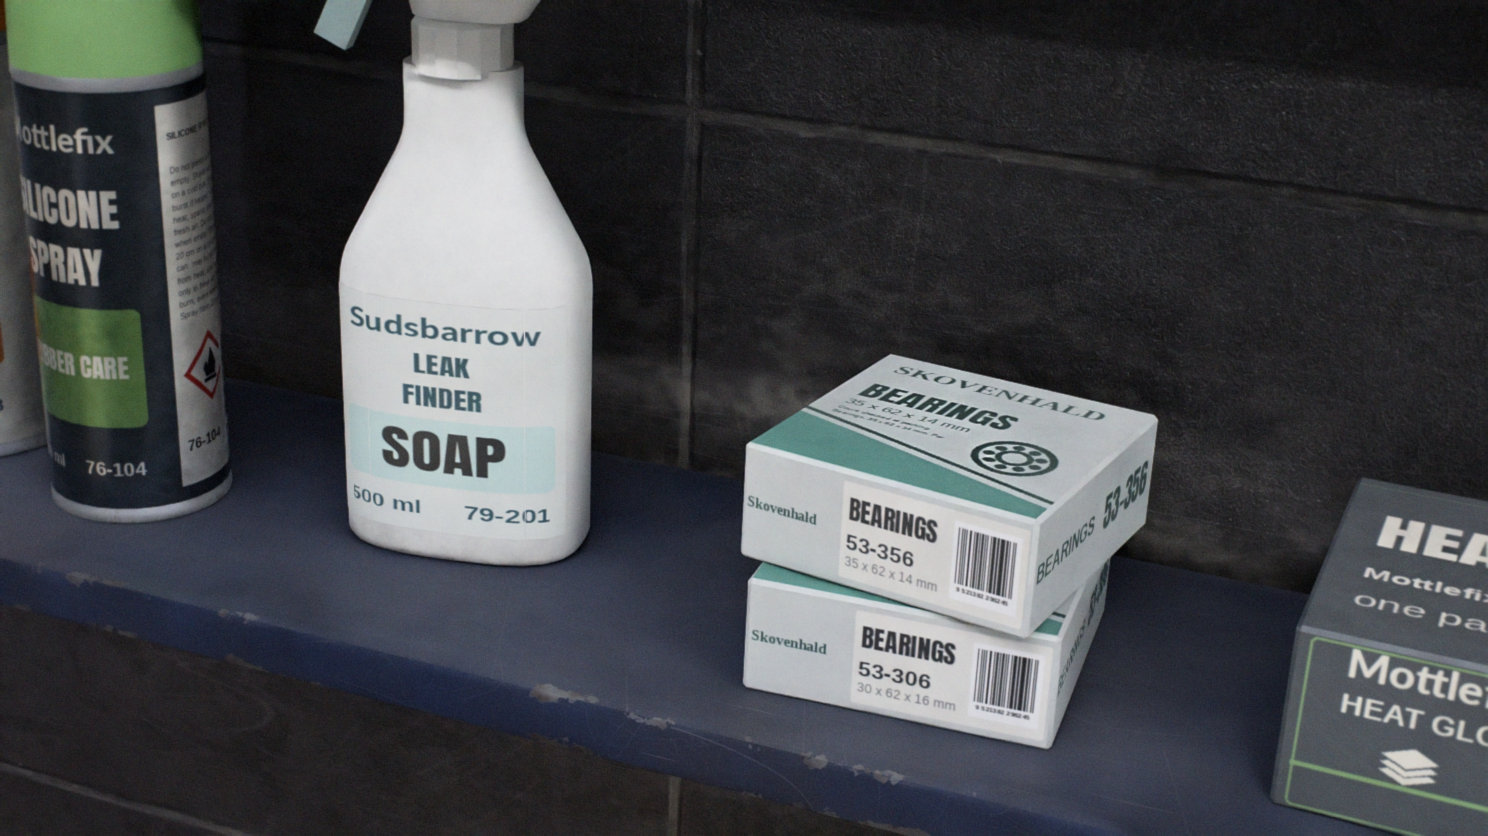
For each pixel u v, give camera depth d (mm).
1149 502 758
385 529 727
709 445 822
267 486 780
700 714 636
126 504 742
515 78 676
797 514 633
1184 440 745
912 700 633
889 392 678
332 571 716
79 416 731
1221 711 651
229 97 851
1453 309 692
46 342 728
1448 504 661
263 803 986
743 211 780
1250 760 624
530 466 708
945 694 628
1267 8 681
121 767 1015
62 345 722
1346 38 675
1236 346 725
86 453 736
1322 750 588
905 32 731
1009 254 745
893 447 635
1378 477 722
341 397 883
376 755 948
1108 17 702
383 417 710
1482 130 669
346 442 727
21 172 711
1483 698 564
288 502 767
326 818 974
